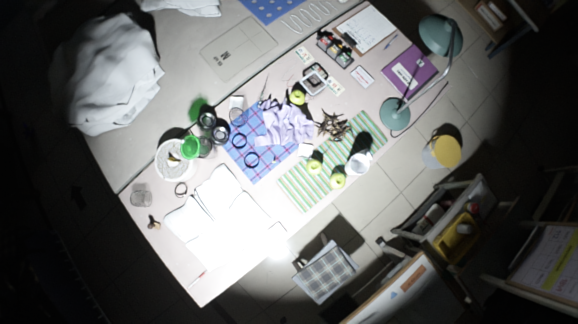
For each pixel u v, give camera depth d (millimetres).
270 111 1244
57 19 1394
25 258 1350
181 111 1296
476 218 1461
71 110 1068
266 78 1321
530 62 2337
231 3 1386
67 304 1521
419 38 2327
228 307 1992
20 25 2382
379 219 2098
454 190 2132
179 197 1214
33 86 2249
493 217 2099
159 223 1221
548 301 773
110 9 1393
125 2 1398
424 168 2157
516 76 2302
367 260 2053
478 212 1487
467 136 2199
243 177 1255
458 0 2191
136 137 1277
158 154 1183
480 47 2337
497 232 1349
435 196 1965
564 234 941
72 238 2039
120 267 2017
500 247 1336
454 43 868
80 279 1834
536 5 1608
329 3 1383
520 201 1375
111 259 2024
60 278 1616
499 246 1337
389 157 2166
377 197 2122
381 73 1331
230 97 1307
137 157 1264
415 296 1301
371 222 2094
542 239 1064
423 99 1317
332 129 1289
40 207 2070
